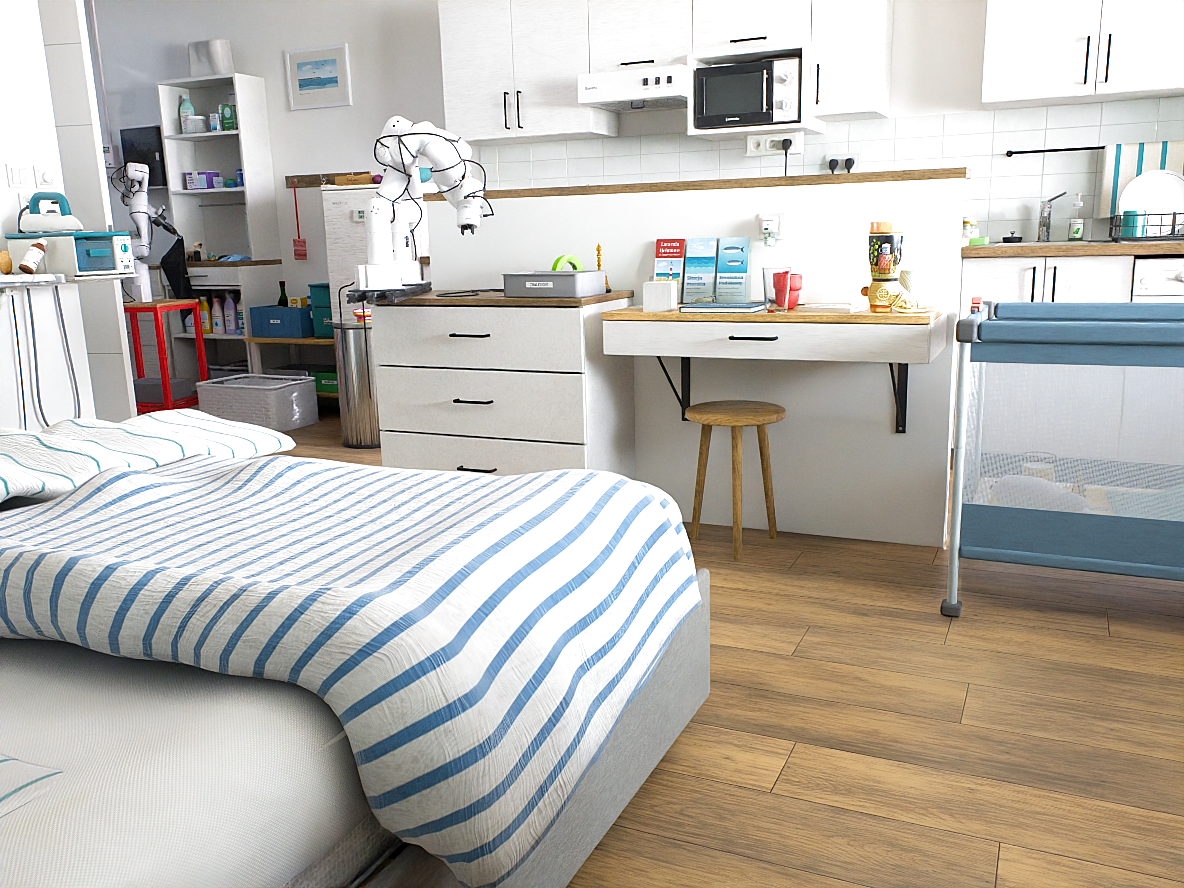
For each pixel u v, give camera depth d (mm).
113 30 6174
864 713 2097
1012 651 2381
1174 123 4002
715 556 3118
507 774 1101
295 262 5961
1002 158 4278
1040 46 3857
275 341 5634
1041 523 2478
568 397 3123
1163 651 2363
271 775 968
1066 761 1896
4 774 958
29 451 1942
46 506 1649
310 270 5927
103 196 4024
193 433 2269
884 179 2994
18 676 1182
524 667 1211
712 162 4796
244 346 6248
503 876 1087
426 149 3120
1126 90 3771
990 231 4355
